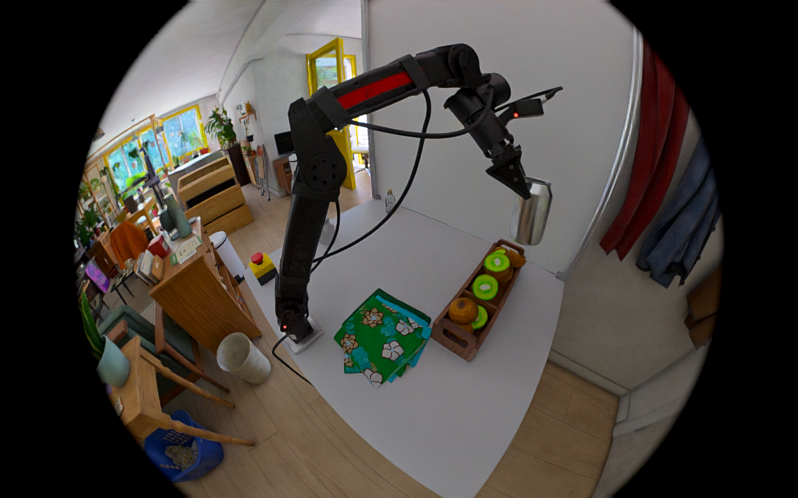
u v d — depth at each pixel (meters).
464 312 0.363
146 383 0.264
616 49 0.137
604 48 0.158
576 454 0.492
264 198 2.916
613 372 0.663
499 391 0.320
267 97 1.974
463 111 0.270
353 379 0.355
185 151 2.969
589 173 0.354
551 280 0.531
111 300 1.041
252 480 0.453
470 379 0.347
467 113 0.269
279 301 0.320
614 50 0.143
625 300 0.543
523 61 0.312
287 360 1.052
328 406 0.866
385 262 0.613
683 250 0.219
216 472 0.404
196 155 3.450
